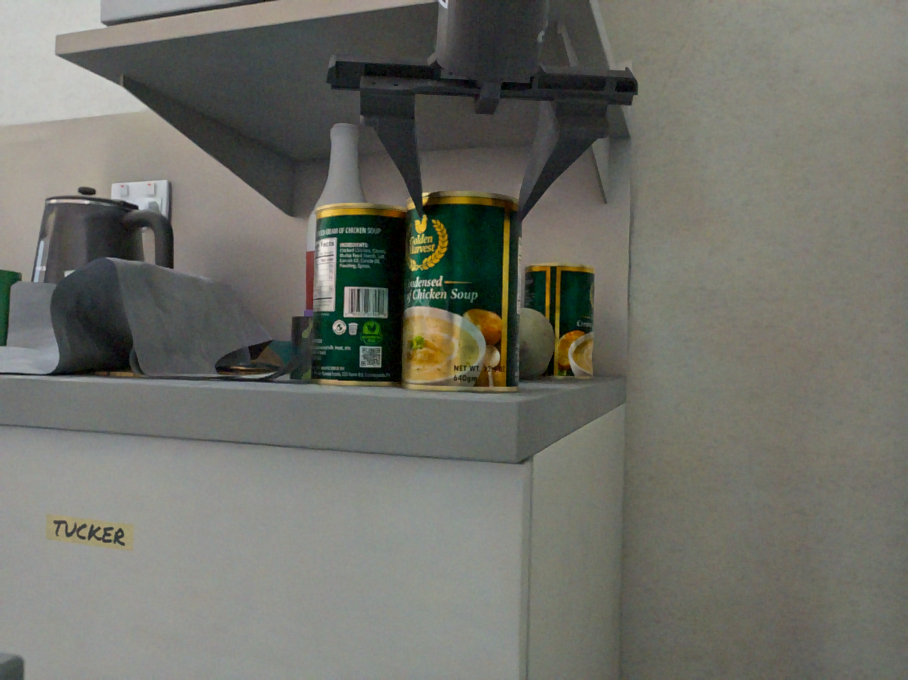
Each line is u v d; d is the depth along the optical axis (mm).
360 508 434
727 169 920
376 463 432
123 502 491
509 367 459
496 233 451
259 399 434
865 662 853
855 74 877
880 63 868
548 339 706
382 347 492
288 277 1110
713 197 925
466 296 445
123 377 525
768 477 893
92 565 498
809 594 875
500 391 453
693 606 917
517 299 468
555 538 487
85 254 930
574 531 563
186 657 470
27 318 714
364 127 941
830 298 878
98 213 943
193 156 1175
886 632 847
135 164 1212
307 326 562
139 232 999
